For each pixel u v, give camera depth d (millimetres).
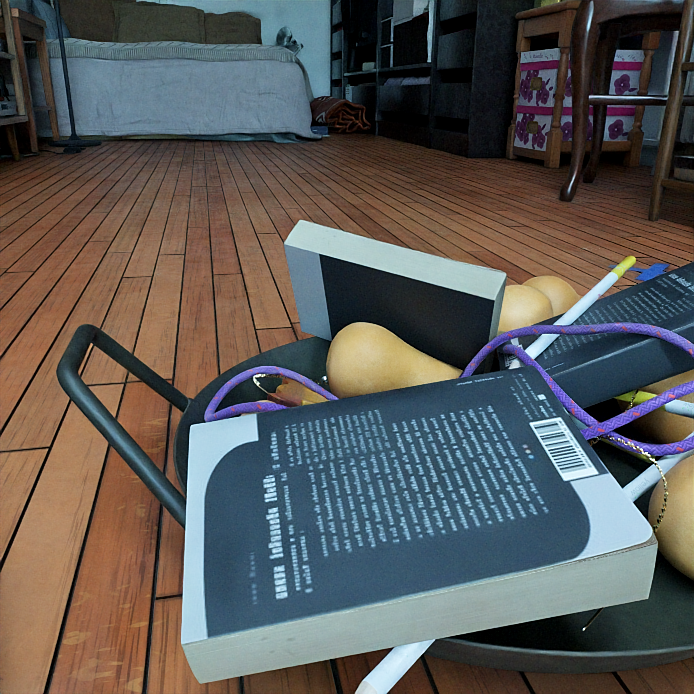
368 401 302
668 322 385
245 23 4815
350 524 245
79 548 358
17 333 672
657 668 287
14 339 660
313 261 496
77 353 340
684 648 243
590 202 1547
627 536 228
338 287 507
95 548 358
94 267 927
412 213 1377
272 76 3224
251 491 263
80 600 322
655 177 1295
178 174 1979
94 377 572
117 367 593
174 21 4614
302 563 233
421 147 3090
